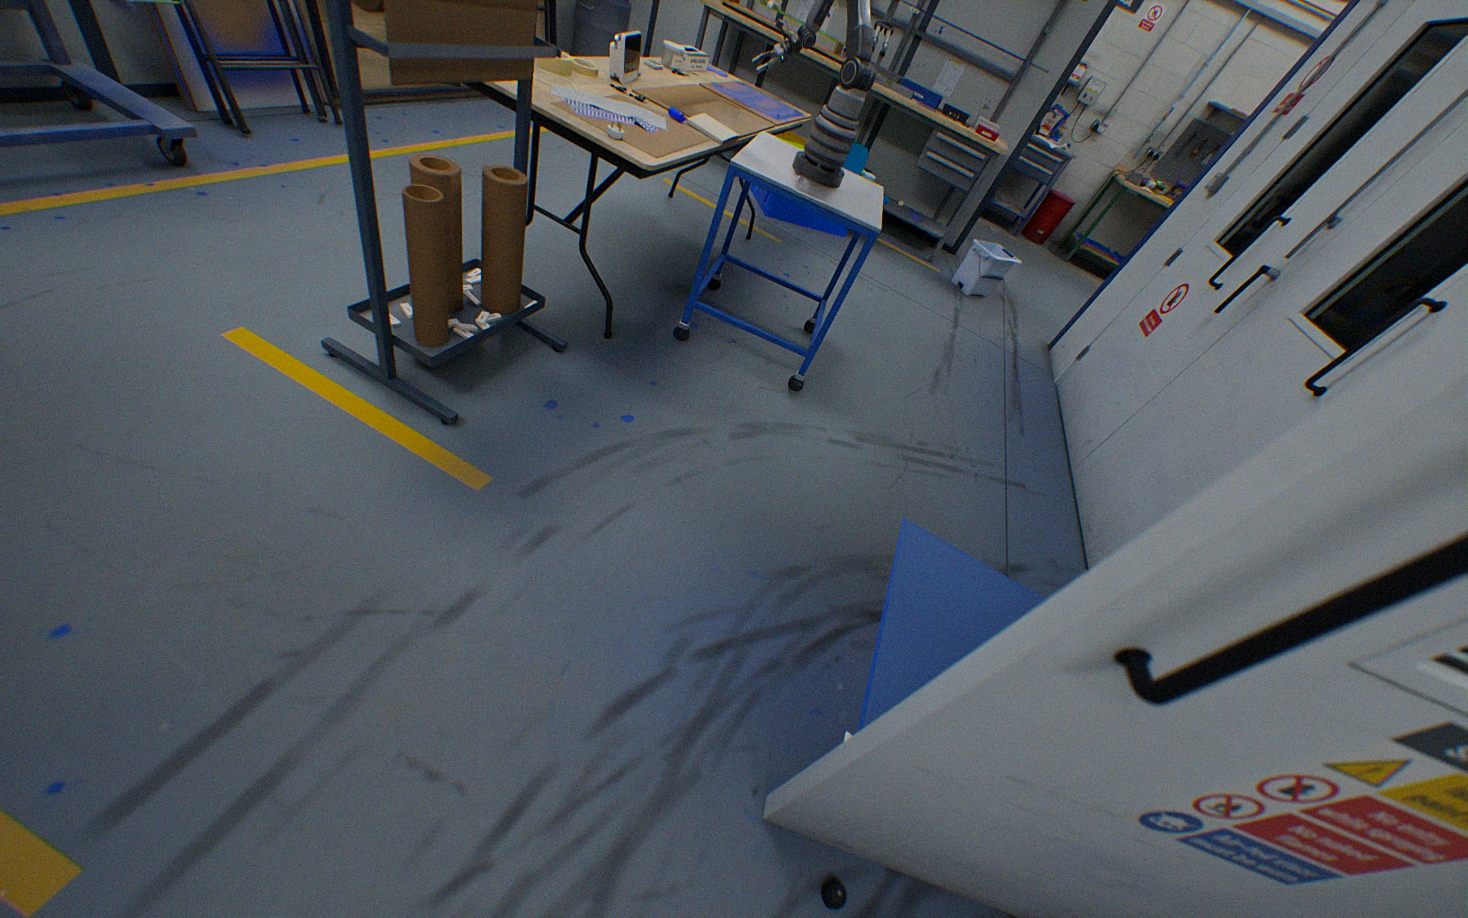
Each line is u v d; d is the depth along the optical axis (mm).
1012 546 2117
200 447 1302
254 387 1465
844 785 941
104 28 2030
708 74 2808
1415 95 1856
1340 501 405
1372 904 789
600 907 973
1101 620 542
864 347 2875
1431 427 358
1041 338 3949
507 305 1768
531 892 956
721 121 2194
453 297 1669
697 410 2038
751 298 2823
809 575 1669
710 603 1482
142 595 1062
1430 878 710
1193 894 906
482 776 1046
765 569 1627
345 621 1151
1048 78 3830
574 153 3368
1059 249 6379
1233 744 622
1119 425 2491
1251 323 2023
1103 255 5967
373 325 1514
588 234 2703
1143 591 505
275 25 2366
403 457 1472
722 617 1465
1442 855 669
